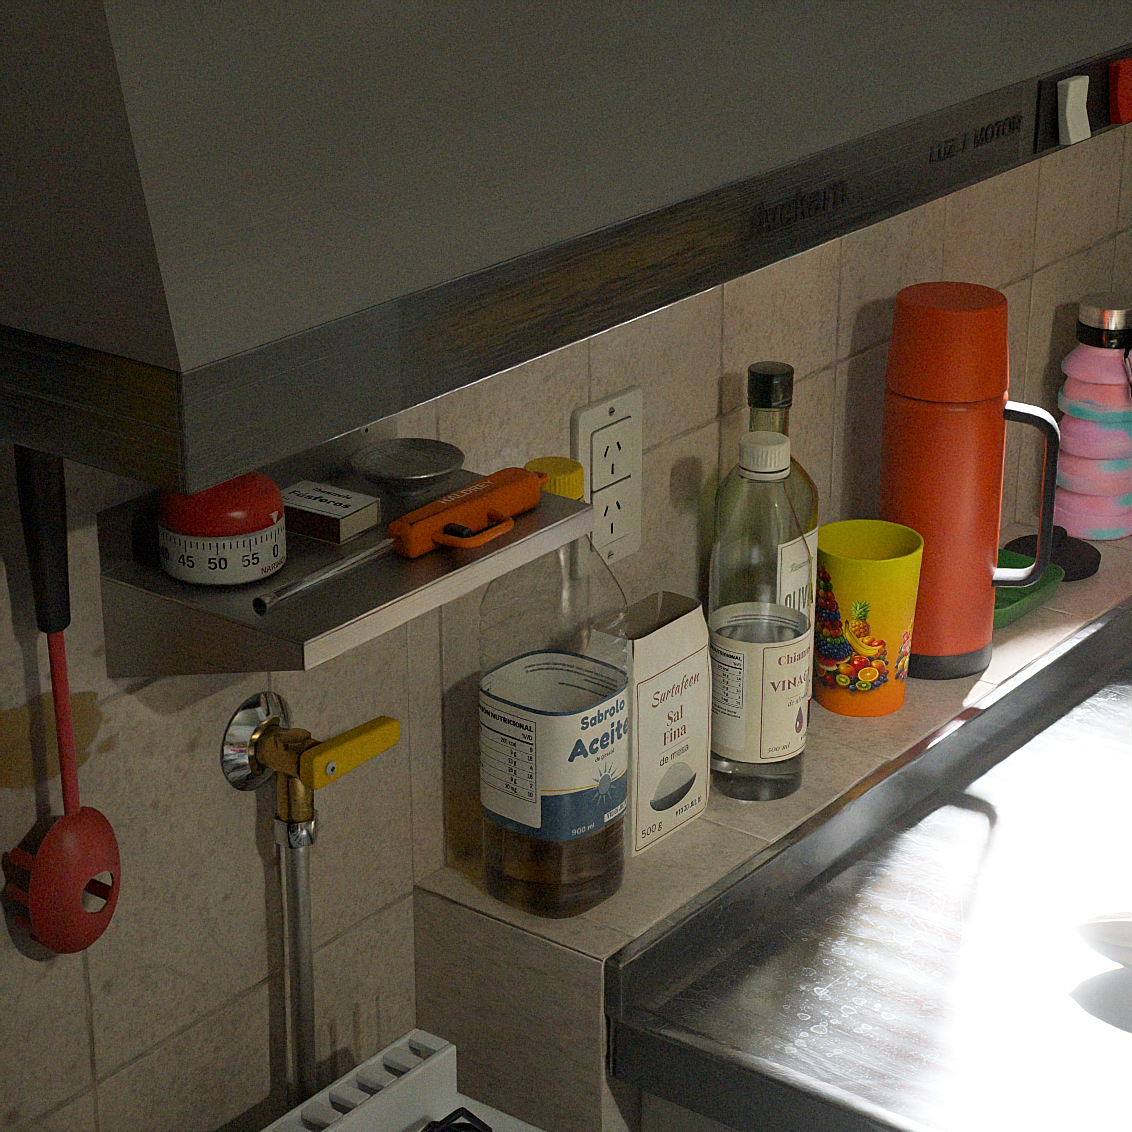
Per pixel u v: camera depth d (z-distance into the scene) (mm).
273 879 1553
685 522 1829
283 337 715
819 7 984
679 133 880
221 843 1507
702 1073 1563
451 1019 1684
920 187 980
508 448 1641
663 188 853
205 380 694
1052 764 1918
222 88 774
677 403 1785
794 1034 1583
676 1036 1573
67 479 1342
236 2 805
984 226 2085
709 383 1812
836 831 1764
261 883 1545
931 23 1019
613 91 877
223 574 1353
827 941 1684
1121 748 1943
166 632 1358
